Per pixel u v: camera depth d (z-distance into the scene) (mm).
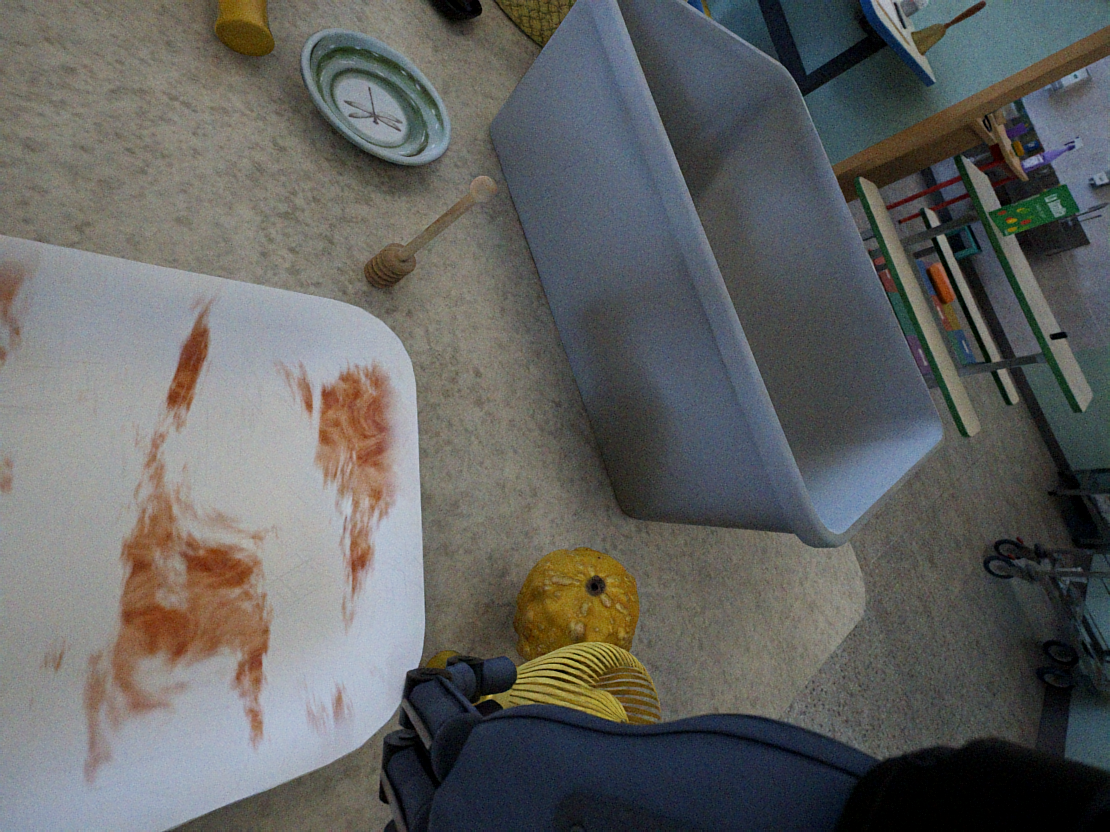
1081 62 1879
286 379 262
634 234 340
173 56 289
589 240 370
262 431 251
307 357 261
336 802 234
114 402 220
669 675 377
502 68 473
